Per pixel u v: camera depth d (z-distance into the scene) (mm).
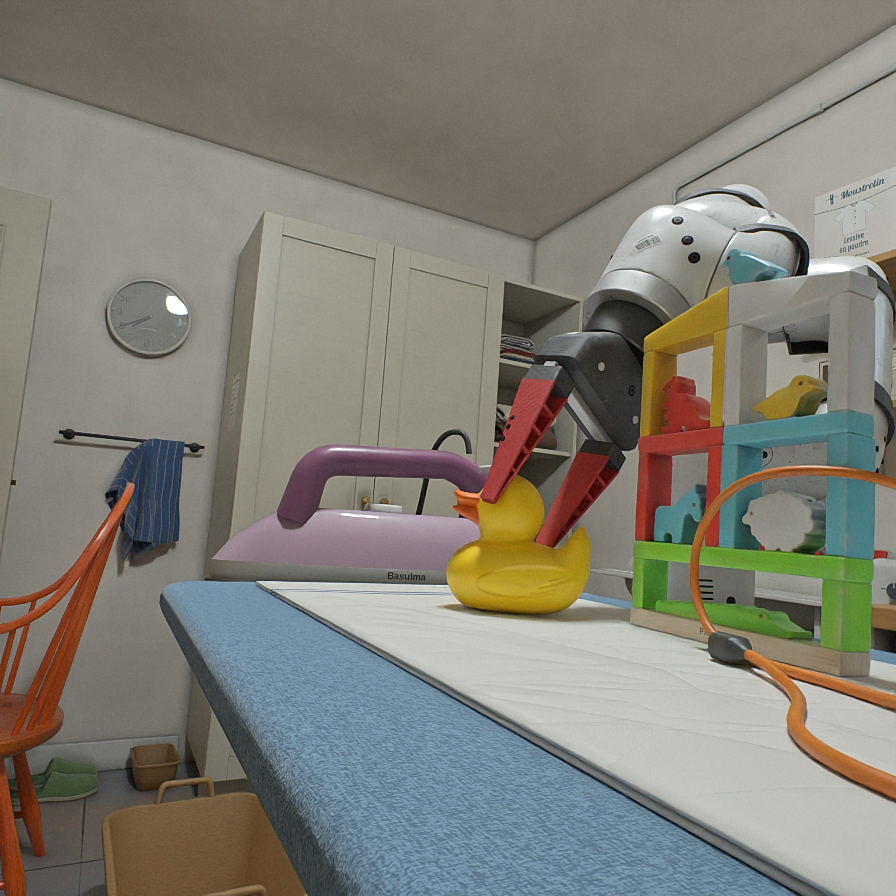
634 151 2655
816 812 135
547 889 106
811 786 151
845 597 294
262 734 180
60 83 2483
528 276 3513
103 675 2500
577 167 2800
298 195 2968
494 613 420
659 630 391
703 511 374
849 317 307
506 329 3404
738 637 298
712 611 361
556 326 3191
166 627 2609
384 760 158
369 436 2514
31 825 1829
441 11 2002
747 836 122
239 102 2519
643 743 173
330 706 199
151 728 2562
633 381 474
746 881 113
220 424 2751
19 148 2488
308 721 183
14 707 1771
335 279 2501
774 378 2153
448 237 3306
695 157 2575
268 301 2373
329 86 2387
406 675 246
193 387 2713
